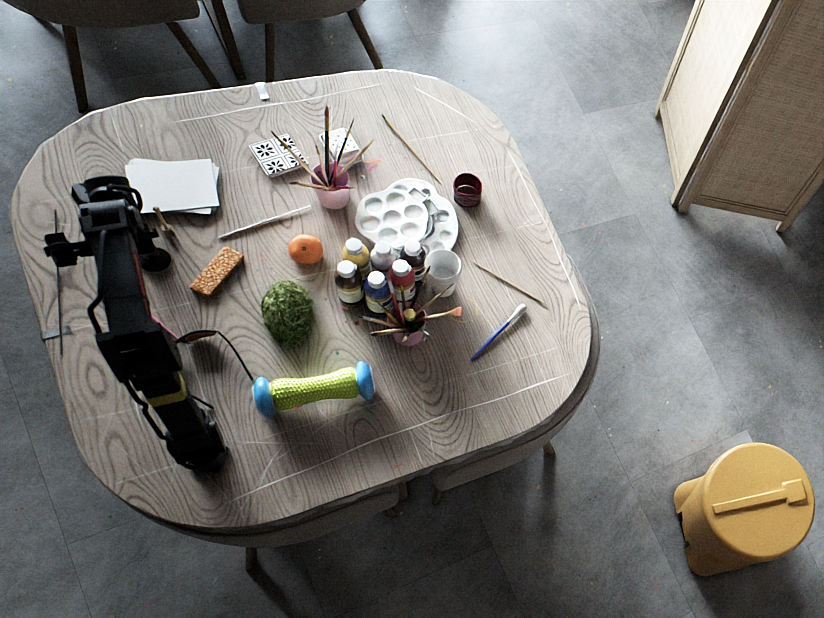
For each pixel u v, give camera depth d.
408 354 1.886
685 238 3.157
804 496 2.495
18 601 2.045
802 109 2.643
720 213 3.260
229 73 2.738
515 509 2.561
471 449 1.860
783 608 2.759
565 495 2.633
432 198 2.029
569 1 3.373
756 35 2.364
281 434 1.730
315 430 1.756
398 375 1.861
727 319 3.093
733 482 2.437
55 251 1.446
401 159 2.056
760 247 3.270
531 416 1.938
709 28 2.707
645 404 2.847
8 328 2.248
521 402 1.941
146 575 2.159
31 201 1.719
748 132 2.750
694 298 3.074
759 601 2.738
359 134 2.039
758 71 2.468
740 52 2.462
